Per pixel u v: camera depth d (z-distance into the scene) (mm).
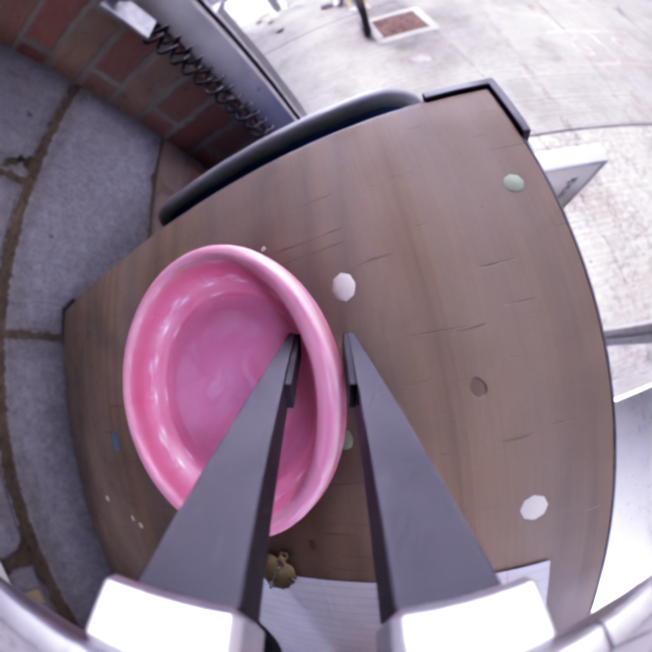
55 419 219
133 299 177
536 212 86
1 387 166
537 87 799
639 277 631
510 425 85
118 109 344
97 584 174
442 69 988
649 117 541
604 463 66
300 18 1448
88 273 298
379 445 53
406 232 107
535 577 67
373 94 220
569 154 158
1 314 178
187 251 156
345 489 106
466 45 939
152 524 156
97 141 310
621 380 137
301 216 126
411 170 108
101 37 196
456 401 94
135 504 165
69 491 203
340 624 96
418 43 1046
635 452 97
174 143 481
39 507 162
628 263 654
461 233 98
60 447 214
